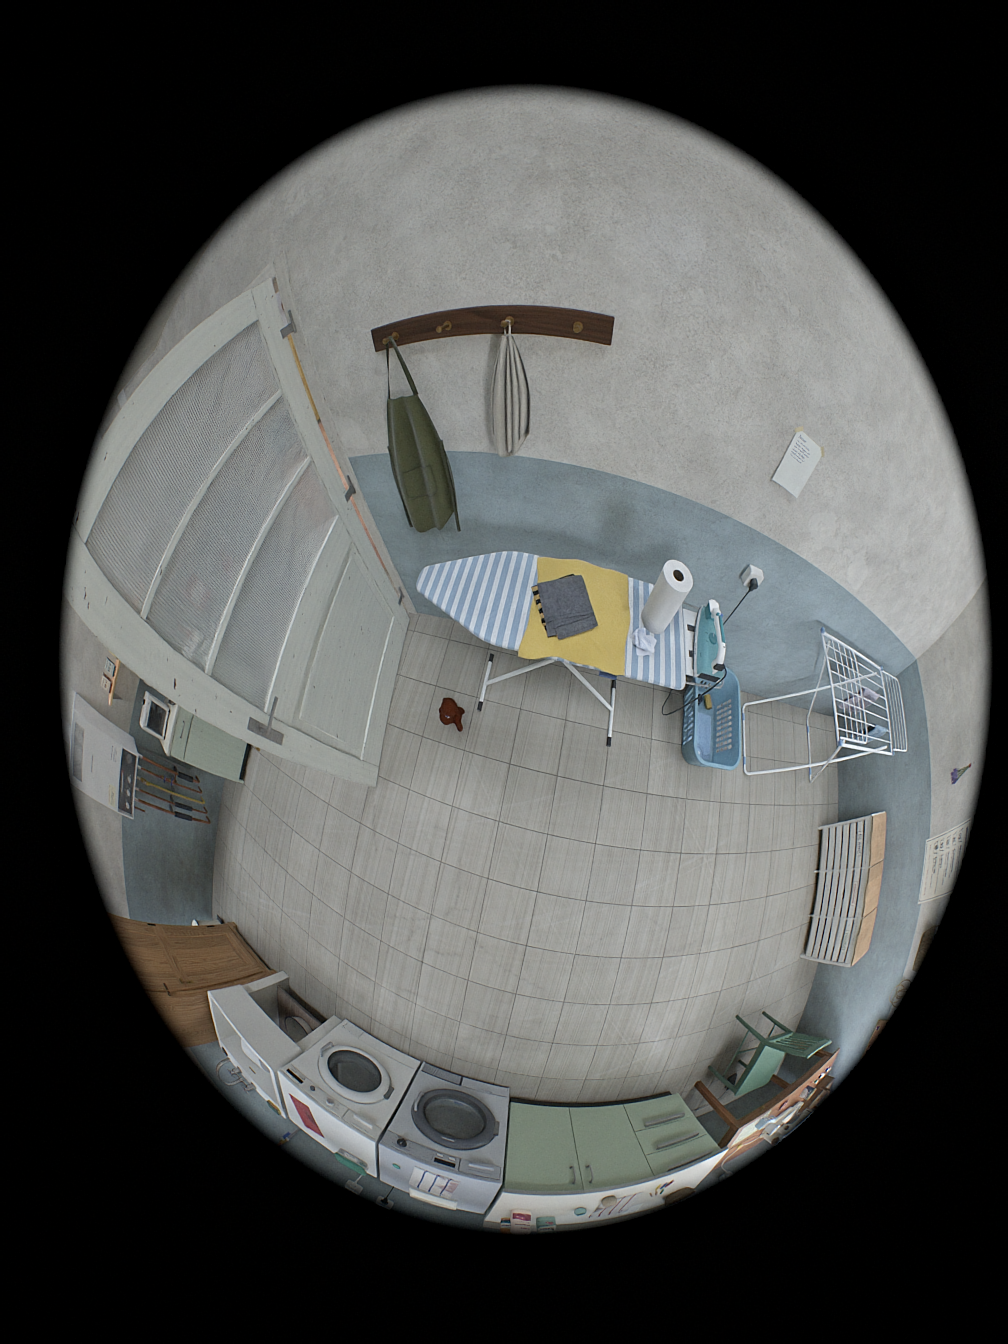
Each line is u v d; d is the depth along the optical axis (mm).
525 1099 827
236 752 1490
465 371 728
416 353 675
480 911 1402
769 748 1691
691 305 400
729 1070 665
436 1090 693
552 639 1011
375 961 1222
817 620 1049
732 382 519
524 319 558
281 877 1343
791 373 381
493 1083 895
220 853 1287
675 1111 486
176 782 918
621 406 727
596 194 221
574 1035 1065
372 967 1201
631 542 1164
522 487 1083
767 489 724
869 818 829
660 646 1001
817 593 929
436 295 513
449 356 686
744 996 985
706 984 1105
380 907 1370
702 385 573
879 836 713
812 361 302
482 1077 915
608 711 1839
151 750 716
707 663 901
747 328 367
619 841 1544
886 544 487
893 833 615
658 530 1069
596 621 1013
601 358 622
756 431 594
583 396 736
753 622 1277
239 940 954
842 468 468
